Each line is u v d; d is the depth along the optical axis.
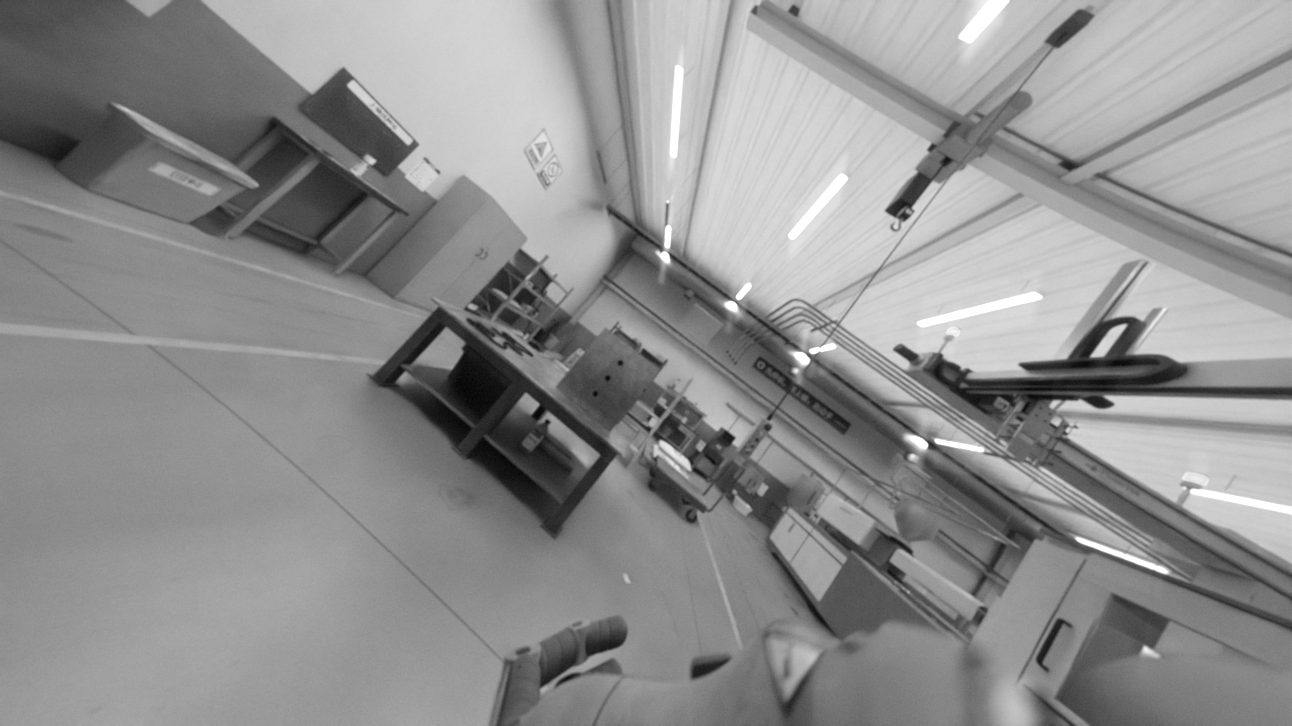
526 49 3.040
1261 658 1.618
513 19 2.805
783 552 4.705
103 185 1.671
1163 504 2.216
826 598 3.622
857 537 4.233
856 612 3.242
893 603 3.013
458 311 1.898
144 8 1.579
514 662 0.127
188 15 1.734
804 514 5.098
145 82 1.757
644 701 0.073
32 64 1.587
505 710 0.097
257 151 2.101
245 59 1.909
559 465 1.993
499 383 1.976
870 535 4.158
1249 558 2.172
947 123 2.354
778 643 0.069
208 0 1.747
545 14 2.992
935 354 2.358
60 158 1.740
